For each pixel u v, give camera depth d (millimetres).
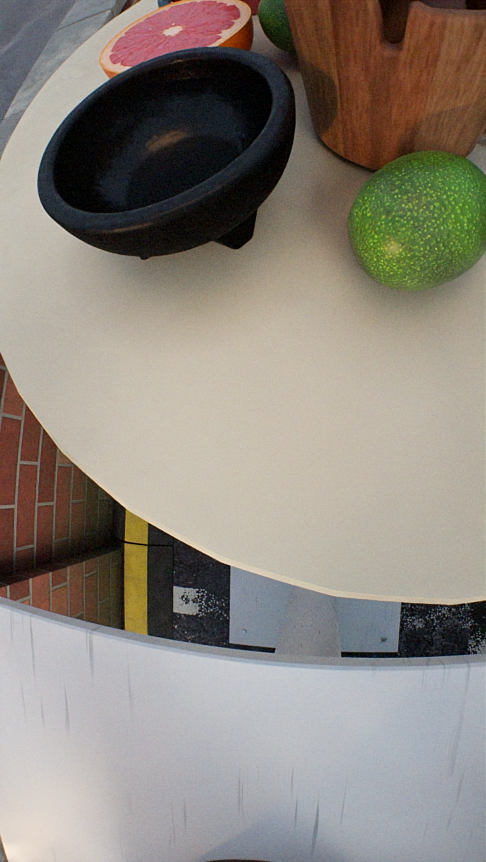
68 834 149
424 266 119
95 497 1142
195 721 154
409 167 109
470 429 145
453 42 87
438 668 139
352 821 128
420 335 156
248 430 164
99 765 157
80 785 156
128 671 165
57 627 177
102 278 195
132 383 179
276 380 165
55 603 831
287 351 167
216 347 174
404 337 157
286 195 183
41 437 901
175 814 144
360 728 140
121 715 161
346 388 159
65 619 183
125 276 192
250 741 147
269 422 162
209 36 169
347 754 138
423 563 139
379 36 95
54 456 952
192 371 174
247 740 148
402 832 121
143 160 178
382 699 141
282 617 1072
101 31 271
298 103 195
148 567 1152
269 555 152
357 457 153
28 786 161
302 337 166
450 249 113
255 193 130
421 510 143
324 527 150
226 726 151
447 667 138
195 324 178
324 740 141
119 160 173
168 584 1159
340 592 144
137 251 141
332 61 116
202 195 117
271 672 153
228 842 135
